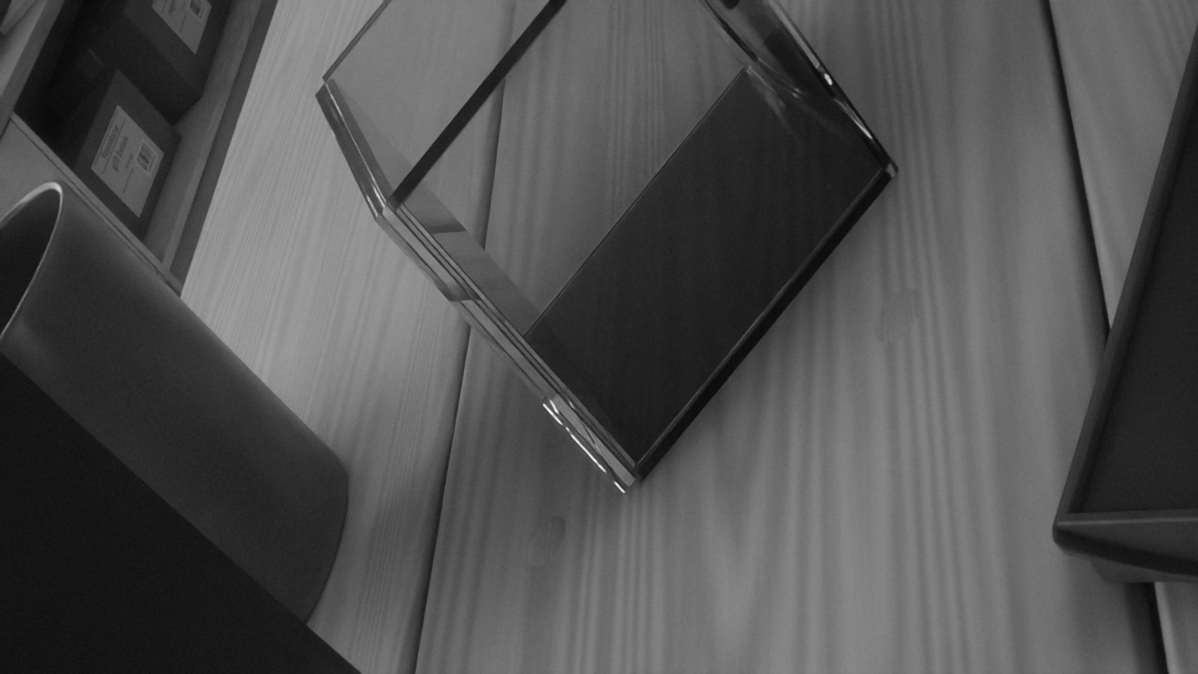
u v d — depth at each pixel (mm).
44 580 58
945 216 338
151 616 65
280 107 667
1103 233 302
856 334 337
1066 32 341
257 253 596
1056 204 316
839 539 308
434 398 445
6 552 56
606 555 355
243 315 573
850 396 328
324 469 444
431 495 420
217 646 71
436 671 375
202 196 3186
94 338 396
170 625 67
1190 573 241
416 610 397
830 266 356
